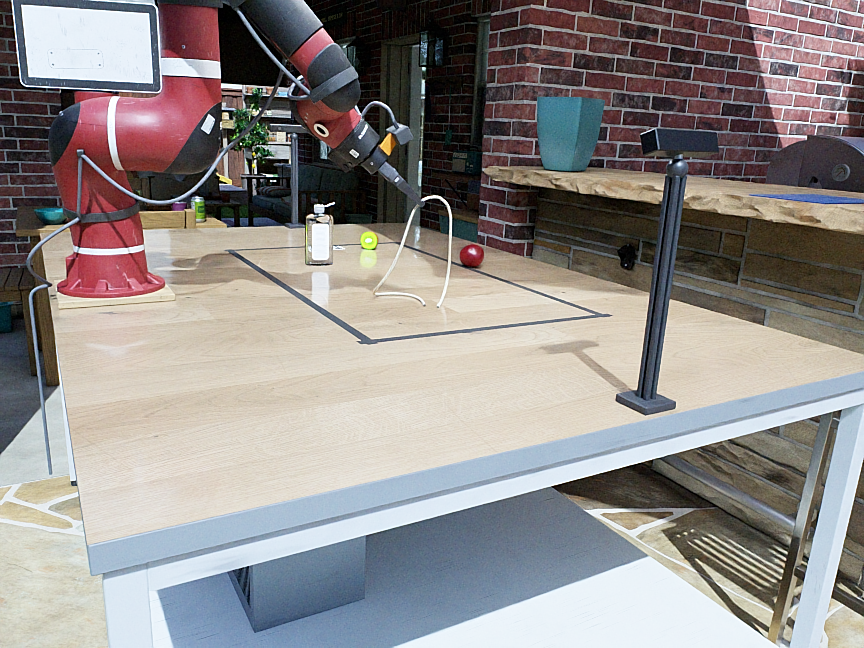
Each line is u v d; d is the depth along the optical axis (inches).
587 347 49.35
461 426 35.15
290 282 65.40
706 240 93.63
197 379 39.88
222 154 53.80
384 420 35.45
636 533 89.46
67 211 53.98
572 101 103.97
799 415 45.11
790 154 137.20
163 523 25.54
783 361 48.18
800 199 71.81
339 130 51.55
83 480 28.29
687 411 38.61
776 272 85.35
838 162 128.71
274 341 47.48
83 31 51.72
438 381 41.32
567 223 118.40
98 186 53.05
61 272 65.24
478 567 65.63
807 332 82.49
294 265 73.36
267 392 38.43
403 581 63.10
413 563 65.79
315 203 284.13
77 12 51.31
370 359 44.69
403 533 70.60
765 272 86.74
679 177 35.25
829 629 72.99
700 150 35.23
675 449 39.58
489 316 56.50
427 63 221.93
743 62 141.57
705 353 49.20
